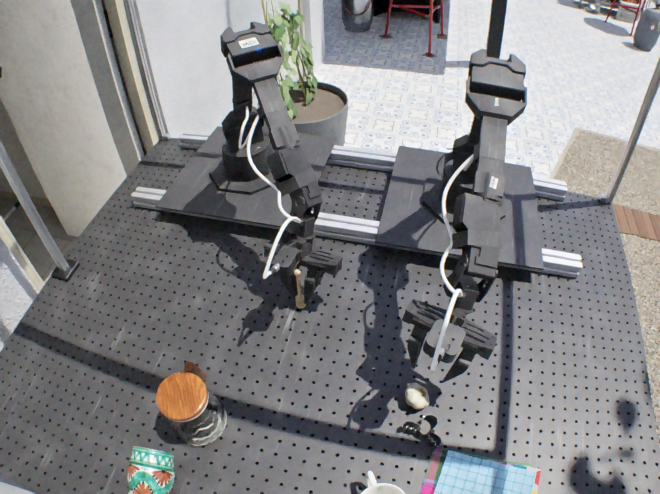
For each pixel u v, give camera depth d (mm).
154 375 802
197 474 665
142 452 610
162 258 1013
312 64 2088
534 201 1047
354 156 1201
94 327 875
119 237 1067
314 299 922
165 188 1196
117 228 1090
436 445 695
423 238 969
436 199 1044
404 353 826
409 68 3370
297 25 1899
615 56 3916
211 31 1728
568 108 2973
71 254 1030
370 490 593
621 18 5005
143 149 1695
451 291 627
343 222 1028
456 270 633
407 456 685
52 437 690
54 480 631
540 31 4249
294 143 784
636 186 2332
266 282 956
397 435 713
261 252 1018
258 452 697
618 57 3904
